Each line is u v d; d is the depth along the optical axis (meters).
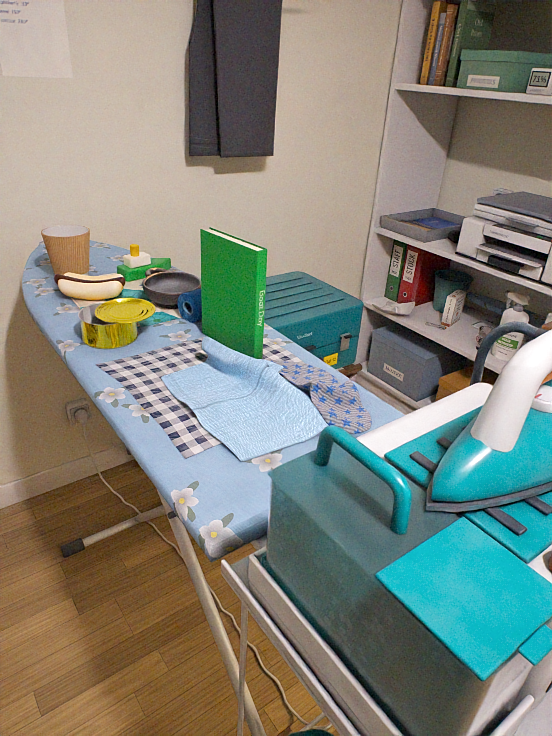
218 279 0.939
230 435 0.750
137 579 1.588
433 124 2.187
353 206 2.171
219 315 0.972
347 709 0.453
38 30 1.290
